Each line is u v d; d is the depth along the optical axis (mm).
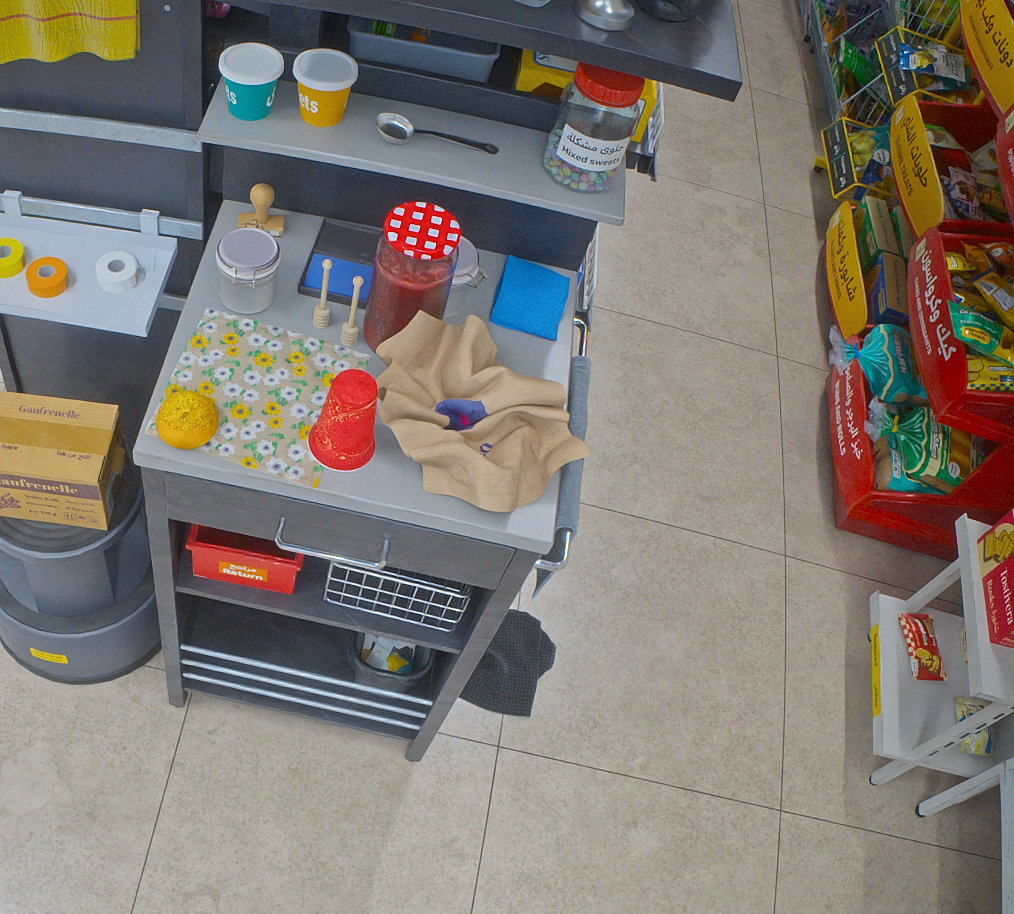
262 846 1872
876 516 2041
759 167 2638
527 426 1159
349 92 1132
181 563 1530
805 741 1953
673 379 2307
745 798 1907
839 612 2069
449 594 1387
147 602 1834
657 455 2218
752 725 1967
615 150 1005
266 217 1297
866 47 2733
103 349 1721
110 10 995
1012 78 1533
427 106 1127
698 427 2253
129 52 1044
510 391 1122
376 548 1243
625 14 817
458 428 1186
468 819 1893
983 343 1604
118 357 1732
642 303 2401
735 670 2014
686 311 2395
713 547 2127
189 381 1218
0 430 1543
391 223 1073
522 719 1970
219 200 1725
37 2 997
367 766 1932
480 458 1092
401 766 1933
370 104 1123
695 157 2640
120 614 1822
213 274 1289
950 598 2088
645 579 2093
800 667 2017
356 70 1047
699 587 2088
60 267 1395
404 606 1505
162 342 1669
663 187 2580
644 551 2120
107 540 1637
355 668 1749
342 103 1077
